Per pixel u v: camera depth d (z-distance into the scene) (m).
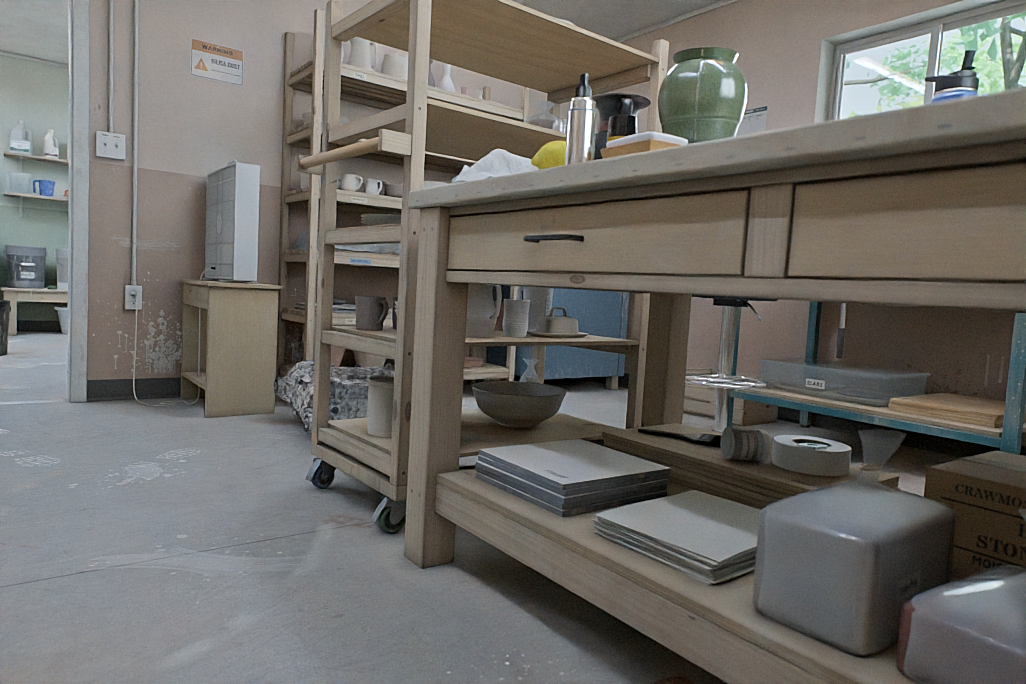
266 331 3.180
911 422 2.603
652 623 1.048
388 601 1.405
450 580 1.519
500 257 1.367
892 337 3.384
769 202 0.891
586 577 1.165
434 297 1.526
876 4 3.457
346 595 1.421
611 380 4.640
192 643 1.211
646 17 4.480
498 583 1.518
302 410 2.715
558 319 2.198
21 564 1.494
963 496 1.130
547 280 1.250
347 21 1.951
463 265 1.476
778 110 3.878
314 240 3.387
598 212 1.144
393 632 1.283
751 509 1.311
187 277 3.487
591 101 1.185
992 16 3.199
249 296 3.121
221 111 3.513
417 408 1.585
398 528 1.783
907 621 0.814
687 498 1.356
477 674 1.161
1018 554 1.071
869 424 3.467
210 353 3.045
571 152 1.190
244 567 1.531
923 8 3.285
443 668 1.173
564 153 1.276
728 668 0.940
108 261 3.279
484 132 1.972
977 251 0.704
